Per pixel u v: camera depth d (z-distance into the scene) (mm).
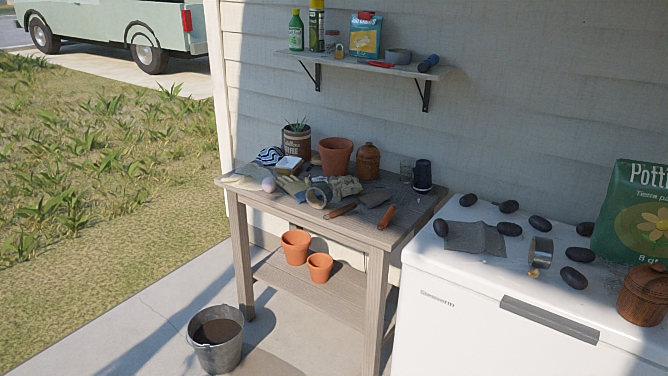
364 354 1783
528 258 1330
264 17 2123
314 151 2186
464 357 1398
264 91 2300
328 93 2068
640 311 1064
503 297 1208
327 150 1833
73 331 2165
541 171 1632
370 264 1573
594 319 1111
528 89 1552
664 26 1272
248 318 2226
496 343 1305
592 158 1512
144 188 3495
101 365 1982
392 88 1868
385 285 1624
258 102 2363
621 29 1340
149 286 2477
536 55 1496
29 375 1929
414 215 1629
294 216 1732
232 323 2032
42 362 1993
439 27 1655
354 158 2122
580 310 1140
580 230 1441
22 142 4481
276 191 1789
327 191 1631
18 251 2719
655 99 1353
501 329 1276
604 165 1497
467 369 1409
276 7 2063
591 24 1371
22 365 1976
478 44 1593
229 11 2241
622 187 1236
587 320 1114
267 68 2239
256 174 1925
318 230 1681
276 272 2179
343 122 2082
